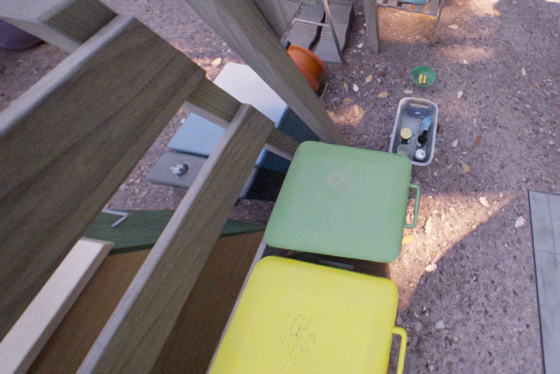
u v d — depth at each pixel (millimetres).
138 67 259
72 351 337
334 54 1423
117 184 259
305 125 976
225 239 613
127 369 308
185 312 526
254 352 380
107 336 282
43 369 310
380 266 611
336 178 525
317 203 496
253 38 373
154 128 287
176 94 306
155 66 275
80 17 221
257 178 709
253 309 406
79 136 222
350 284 439
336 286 435
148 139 282
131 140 265
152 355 340
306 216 482
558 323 907
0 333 196
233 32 354
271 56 426
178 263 355
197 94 354
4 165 183
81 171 228
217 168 397
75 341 338
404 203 522
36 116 194
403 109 1269
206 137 727
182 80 310
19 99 192
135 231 478
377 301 429
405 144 1208
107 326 286
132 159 269
